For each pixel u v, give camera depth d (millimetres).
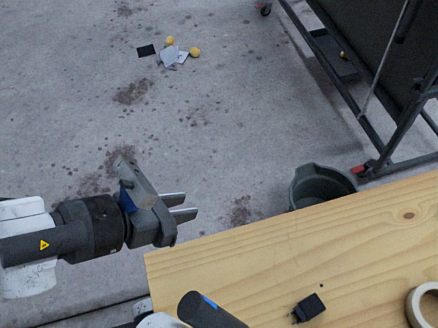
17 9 2814
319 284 743
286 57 2377
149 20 2653
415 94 1255
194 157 1966
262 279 753
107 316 1530
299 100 2166
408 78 1404
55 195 1866
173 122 2106
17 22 2716
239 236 807
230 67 2343
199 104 2176
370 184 1837
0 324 1521
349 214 826
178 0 2780
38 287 434
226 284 750
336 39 1773
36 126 2130
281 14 2635
